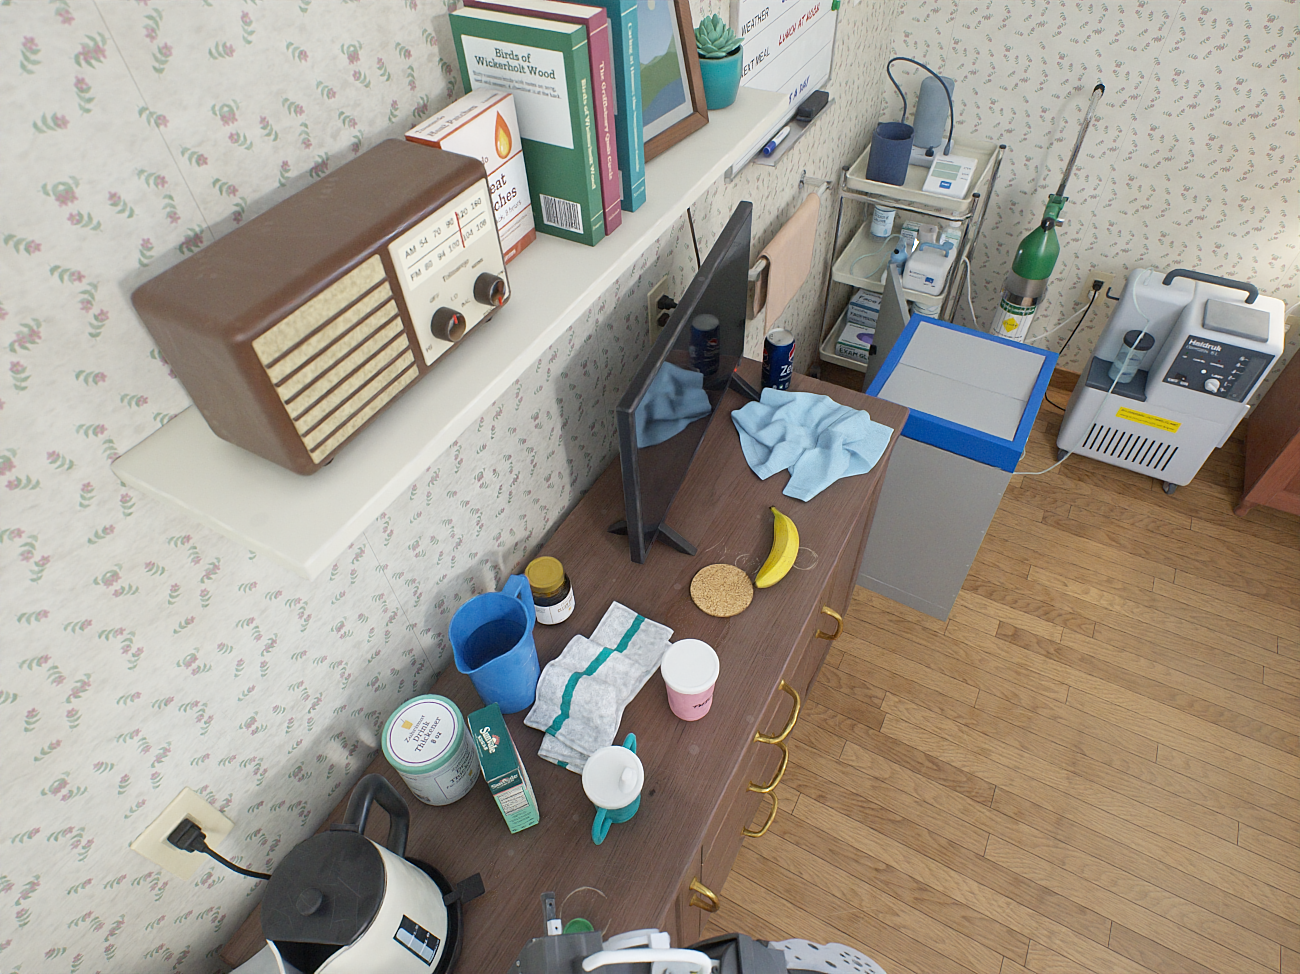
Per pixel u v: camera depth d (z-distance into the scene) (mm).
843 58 1902
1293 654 2003
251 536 567
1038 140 2231
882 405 1515
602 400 1372
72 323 564
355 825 799
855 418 1459
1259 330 1956
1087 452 2389
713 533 1316
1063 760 1838
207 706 803
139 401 628
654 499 1193
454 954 889
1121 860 1688
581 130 727
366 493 592
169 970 888
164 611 718
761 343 2112
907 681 1987
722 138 979
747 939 619
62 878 719
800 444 1412
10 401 546
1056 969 1557
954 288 2662
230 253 547
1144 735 1872
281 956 730
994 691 1961
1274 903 1623
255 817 930
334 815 1021
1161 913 1617
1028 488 2409
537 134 754
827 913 1638
